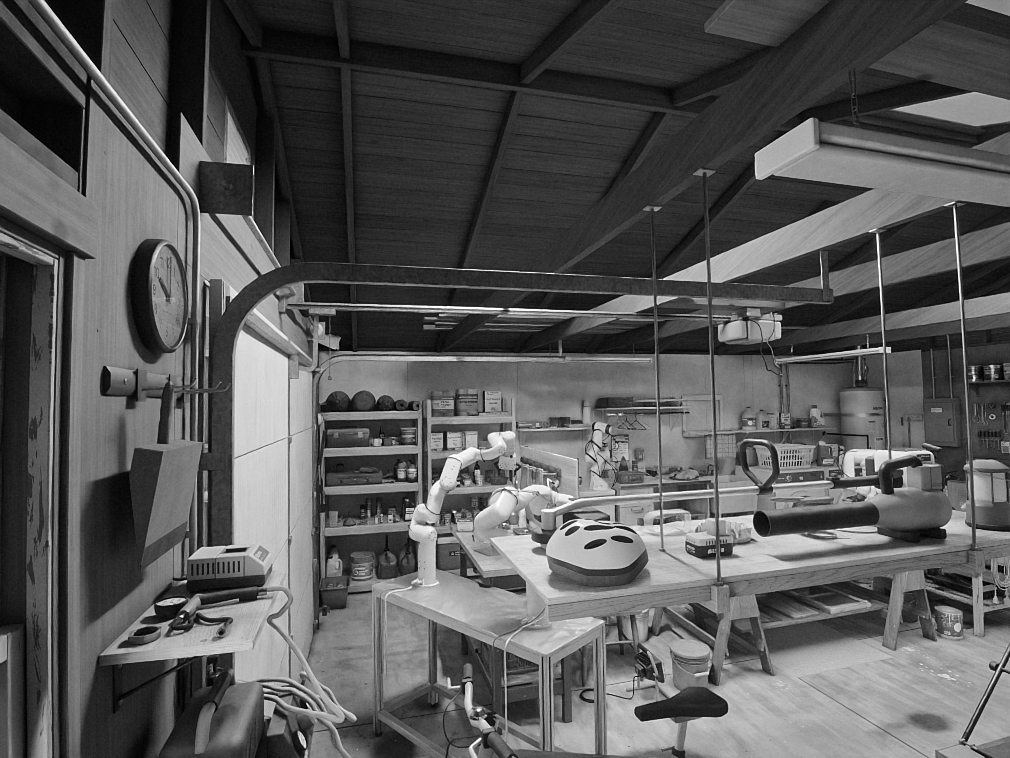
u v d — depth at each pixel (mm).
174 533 1083
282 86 2662
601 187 3623
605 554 1245
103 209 916
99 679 887
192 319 1355
